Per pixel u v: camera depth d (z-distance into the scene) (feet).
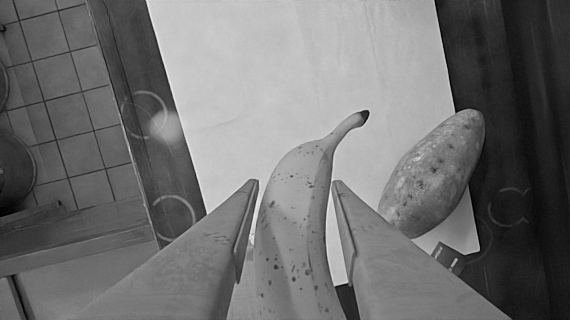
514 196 1.361
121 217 2.718
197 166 1.333
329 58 1.293
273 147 1.328
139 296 0.232
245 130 1.319
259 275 0.390
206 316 0.221
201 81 1.298
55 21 4.565
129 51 1.286
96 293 2.189
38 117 4.702
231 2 1.264
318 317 0.352
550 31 1.082
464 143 1.113
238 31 1.276
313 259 0.386
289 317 0.352
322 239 0.414
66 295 2.188
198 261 0.272
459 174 1.068
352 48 1.289
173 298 0.230
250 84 1.300
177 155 1.331
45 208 4.515
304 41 1.278
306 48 1.281
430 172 1.084
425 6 1.275
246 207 0.379
